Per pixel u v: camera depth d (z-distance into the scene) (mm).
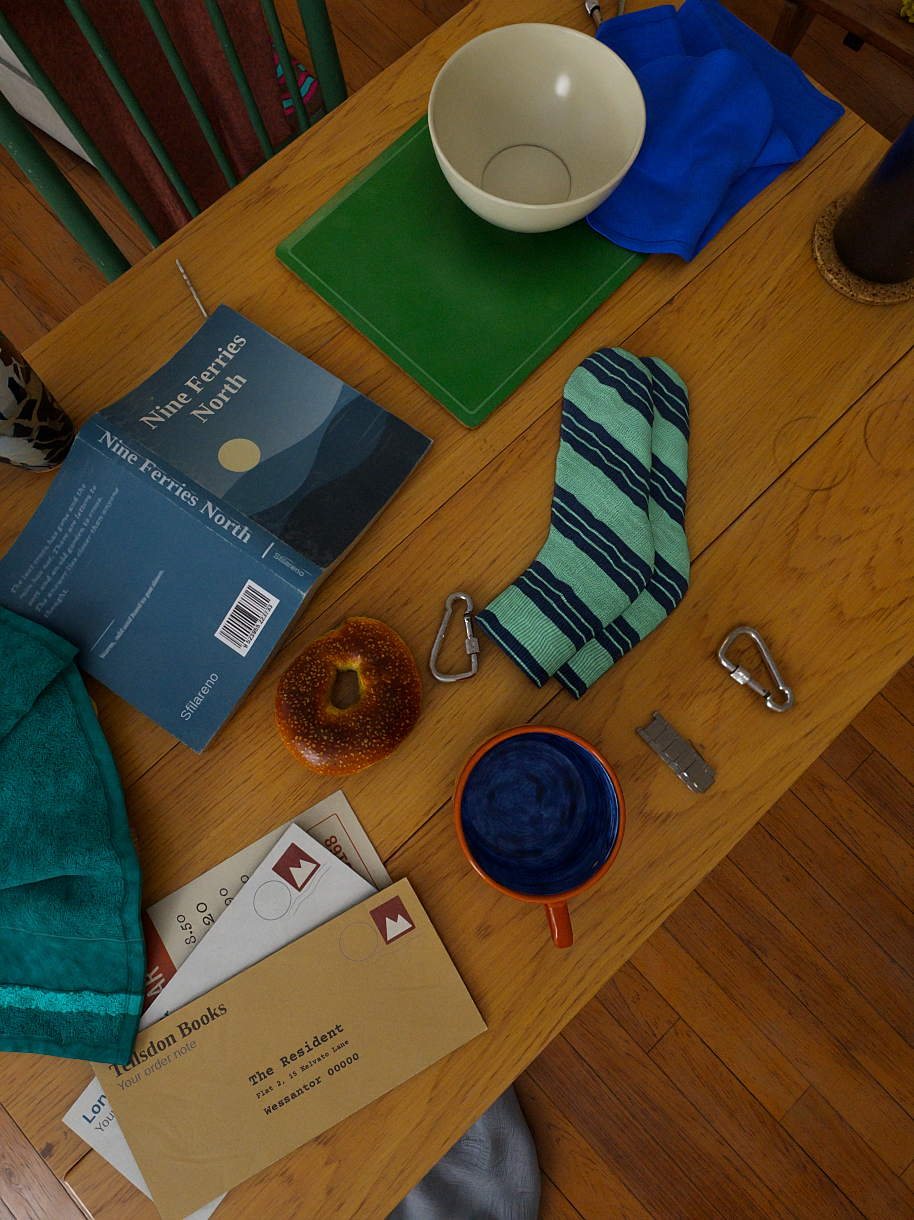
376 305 495
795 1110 1073
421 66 539
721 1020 1096
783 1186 1055
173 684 437
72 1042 407
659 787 442
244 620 434
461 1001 415
